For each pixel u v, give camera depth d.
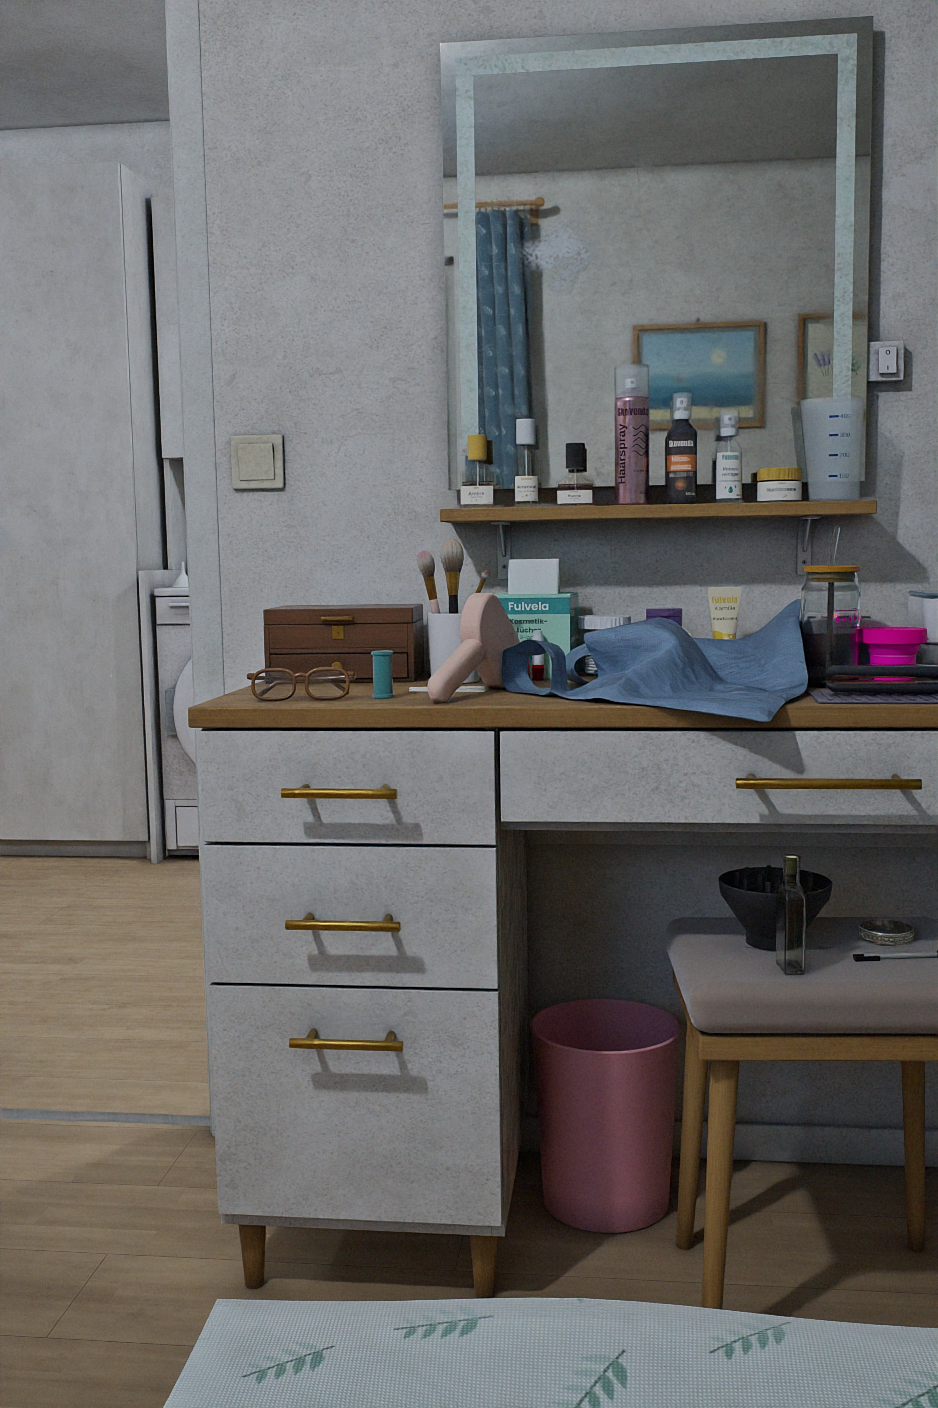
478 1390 0.443
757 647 1.718
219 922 1.586
